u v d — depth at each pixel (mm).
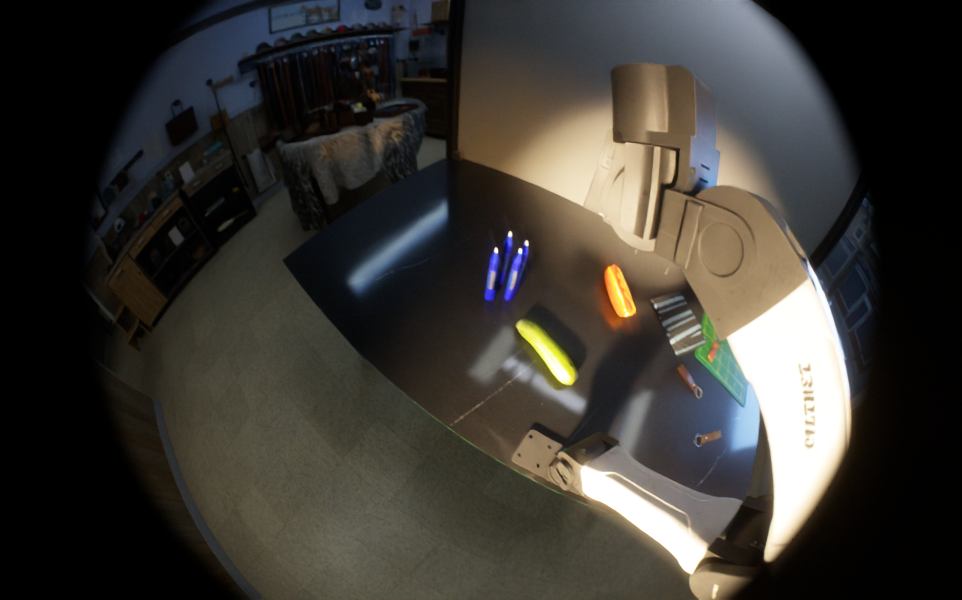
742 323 65
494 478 887
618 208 136
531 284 599
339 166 1223
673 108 80
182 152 833
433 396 420
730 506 62
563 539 671
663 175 106
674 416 392
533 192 873
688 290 637
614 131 122
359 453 888
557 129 705
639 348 503
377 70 1283
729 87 255
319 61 1596
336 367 1142
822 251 207
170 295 1050
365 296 541
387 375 435
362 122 1126
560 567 562
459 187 854
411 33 2234
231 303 1262
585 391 439
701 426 365
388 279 577
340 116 1096
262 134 1658
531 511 781
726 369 453
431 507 773
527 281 604
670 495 120
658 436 368
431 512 757
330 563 455
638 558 510
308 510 627
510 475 898
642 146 106
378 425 992
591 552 600
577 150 718
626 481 172
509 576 544
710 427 359
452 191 834
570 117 649
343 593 337
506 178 925
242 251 1602
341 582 388
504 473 904
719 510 67
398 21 1875
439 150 2863
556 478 307
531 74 604
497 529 721
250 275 1445
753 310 59
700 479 280
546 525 729
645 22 280
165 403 572
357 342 469
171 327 962
